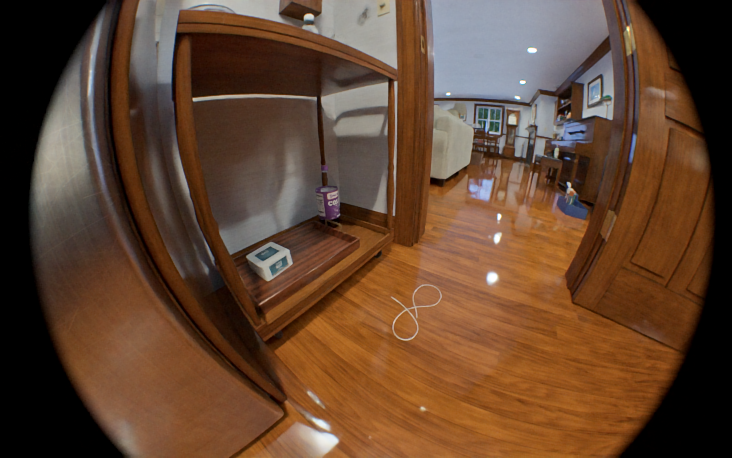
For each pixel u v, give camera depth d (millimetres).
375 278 781
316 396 354
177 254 185
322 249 769
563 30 1035
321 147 915
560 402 224
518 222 1229
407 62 643
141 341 83
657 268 204
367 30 675
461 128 2144
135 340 77
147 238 117
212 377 149
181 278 153
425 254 928
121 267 74
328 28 737
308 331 541
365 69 475
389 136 674
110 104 59
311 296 517
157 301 105
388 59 694
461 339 496
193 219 547
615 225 348
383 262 880
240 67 322
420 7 545
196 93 382
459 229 1159
